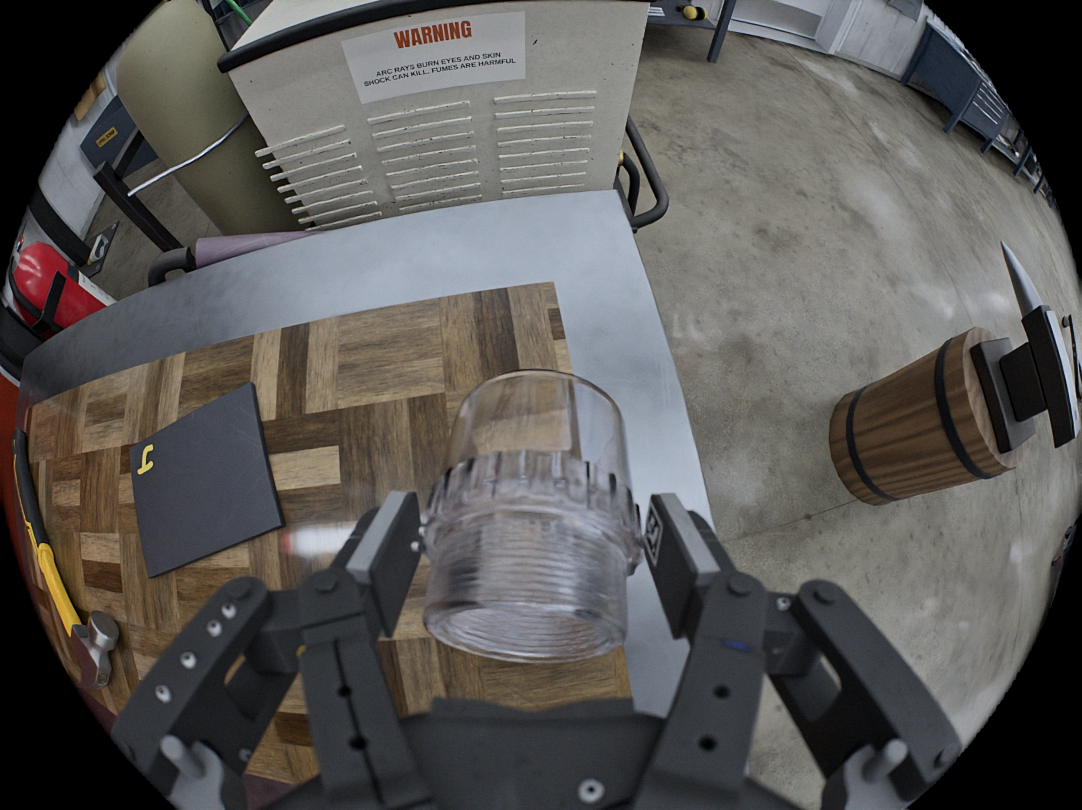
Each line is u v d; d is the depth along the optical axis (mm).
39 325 304
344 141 448
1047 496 1047
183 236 1375
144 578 202
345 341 259
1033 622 823
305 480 230
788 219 1419
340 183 516
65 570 191
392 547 93
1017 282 512
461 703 54
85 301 408
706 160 1503
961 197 1636
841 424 1104
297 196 510
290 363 254
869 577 1003
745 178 1481
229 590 65
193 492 218
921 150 1743
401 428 242
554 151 535
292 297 273
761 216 1415
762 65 1850
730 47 1900
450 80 405
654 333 268
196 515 213
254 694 62
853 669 51
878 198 1516
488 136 497
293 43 298
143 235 1394
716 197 1434
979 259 1467
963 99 1504
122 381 247
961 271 1417
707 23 1623
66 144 936
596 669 201
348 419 243
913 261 1402
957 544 1019
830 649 58
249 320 267
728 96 1687
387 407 246
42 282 297
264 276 280
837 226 1427
